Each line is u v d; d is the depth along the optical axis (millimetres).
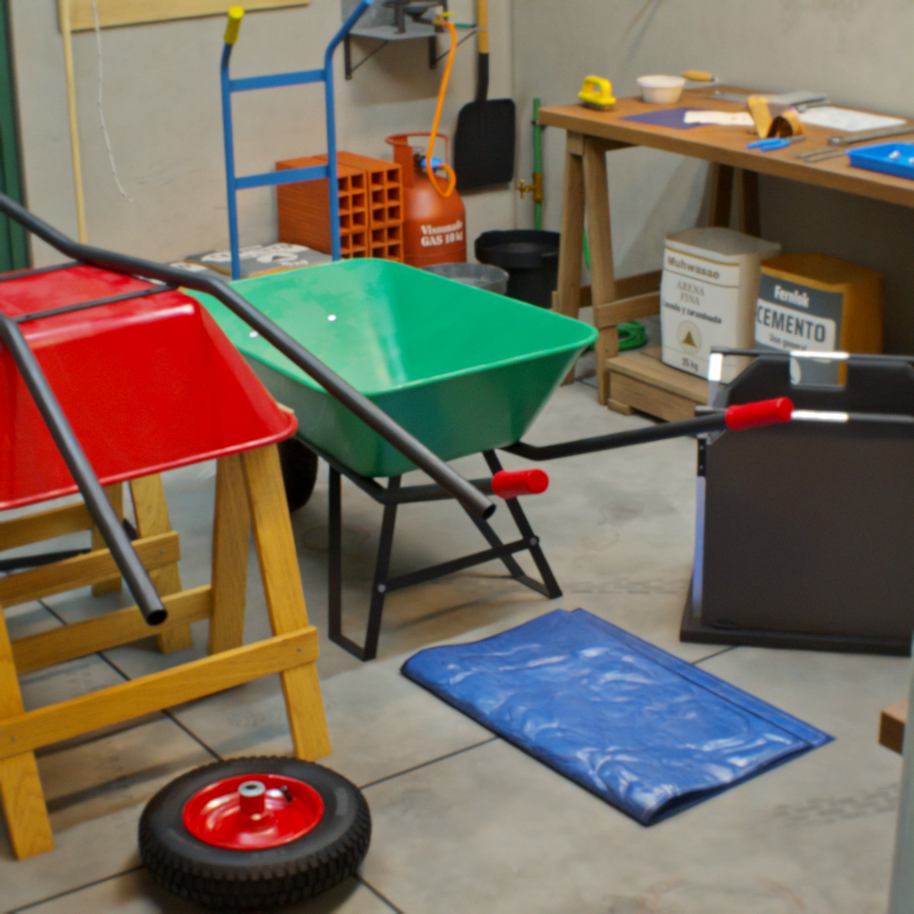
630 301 4869
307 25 5505
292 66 5516
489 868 2808
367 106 5713
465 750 3164
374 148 5772
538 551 3715
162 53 5252
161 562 3535
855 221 4848
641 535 4052
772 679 3377
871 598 3454
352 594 3800
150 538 3516
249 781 2874
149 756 3170
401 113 5794
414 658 3446
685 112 4672
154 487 3524
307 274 4081
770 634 3496
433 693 3371
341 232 5357
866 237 4827
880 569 3429
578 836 2888
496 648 3500
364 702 3345
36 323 2818
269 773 2888
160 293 2963
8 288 3032
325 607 3742
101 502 2428
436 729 3240
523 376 3456
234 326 3908
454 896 2737
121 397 2818
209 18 5307
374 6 5618
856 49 4696
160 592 3541
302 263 5226
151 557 3518
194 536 4120
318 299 4040
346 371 3924
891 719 1520
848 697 3296
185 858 2648
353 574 3897
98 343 2813
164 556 3535
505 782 3057
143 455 2820
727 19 5082
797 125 4289
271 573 3082
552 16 5750
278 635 3095
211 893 2627
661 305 4722
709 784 2992
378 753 3164
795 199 5023
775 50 4951
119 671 3486
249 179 4664
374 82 5702
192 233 5480
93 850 2880
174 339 2881
